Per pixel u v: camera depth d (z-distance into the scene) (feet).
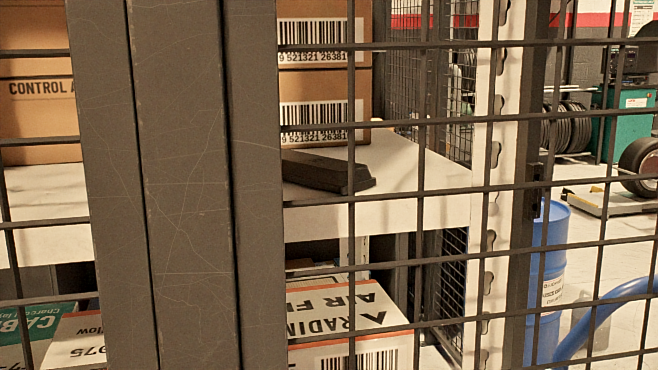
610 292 2.657
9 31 1.924
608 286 12.216
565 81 24.007
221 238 1.210
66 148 2.051
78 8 1.076
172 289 1.213
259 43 1.163
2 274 8.270
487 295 1.740
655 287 2.606
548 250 1.478
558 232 8.776
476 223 1.674
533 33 6.343
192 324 1.241
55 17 1.947
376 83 11.393
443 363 9.516
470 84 20.918
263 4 1.147
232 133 1.193
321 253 11.657
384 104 11.455
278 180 1.238
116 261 1.203
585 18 23.535
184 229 1.188
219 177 1.179
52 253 1.439
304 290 2.268
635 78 22.763
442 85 8.850
